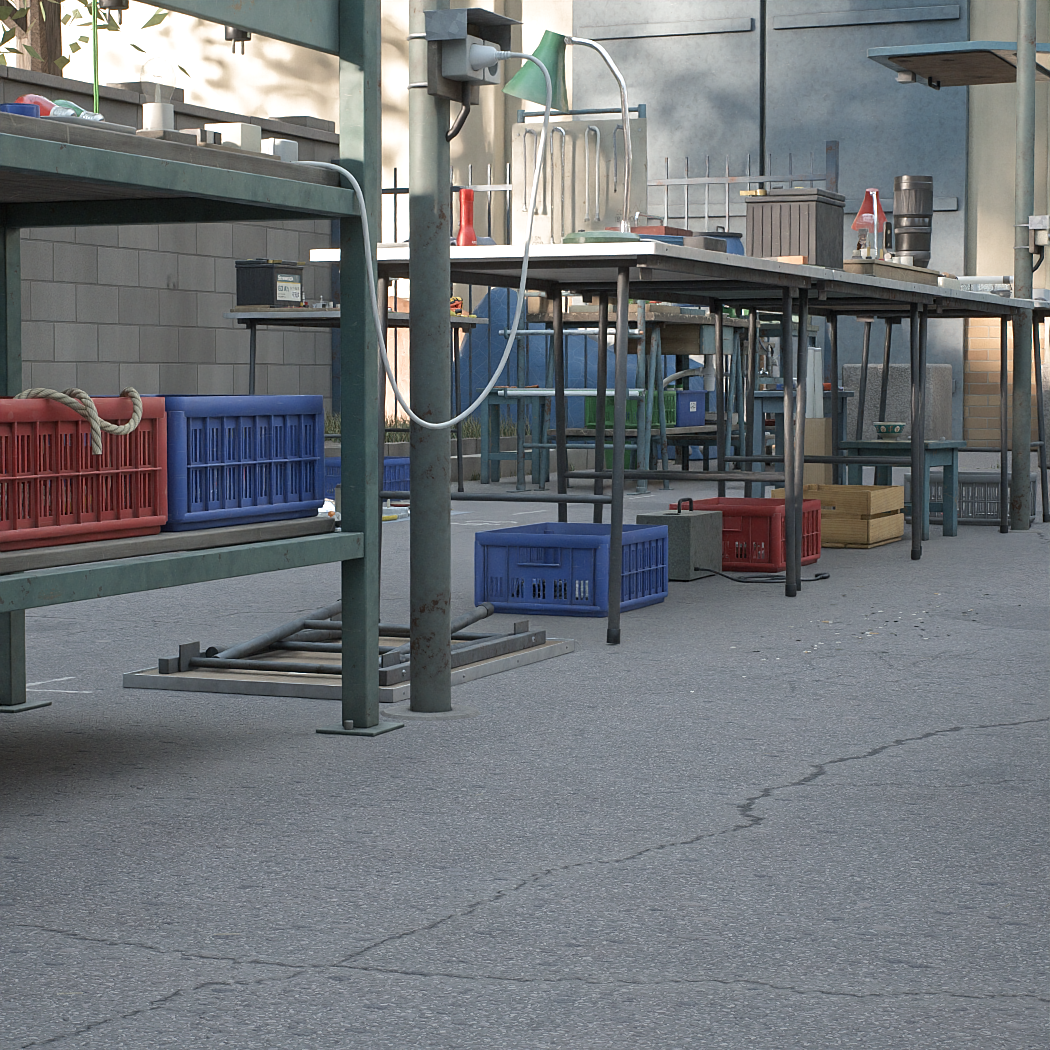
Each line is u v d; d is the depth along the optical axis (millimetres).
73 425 2767
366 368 3292
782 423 8576
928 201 6660
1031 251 7585
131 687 3807
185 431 2987
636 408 10595
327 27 3247
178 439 2977
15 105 2658
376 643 3342
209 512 3045
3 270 3509
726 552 6516
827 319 7714
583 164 10237
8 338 3517
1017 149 7637
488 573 5016
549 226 10313
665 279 5475
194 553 2903
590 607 4924
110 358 12441
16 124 2591
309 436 3312
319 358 14598
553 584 4961
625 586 5040
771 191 5448
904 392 13391
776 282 5099
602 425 5711
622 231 4427
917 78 10356
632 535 5051
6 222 3506
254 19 3062
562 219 10238
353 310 3292
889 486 7270
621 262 4419
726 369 13796
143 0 2824
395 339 14599
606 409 10650
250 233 13772
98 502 2812
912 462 6461
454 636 4278
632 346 11062
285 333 14190
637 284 5435
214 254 13400
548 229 10315
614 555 4413
